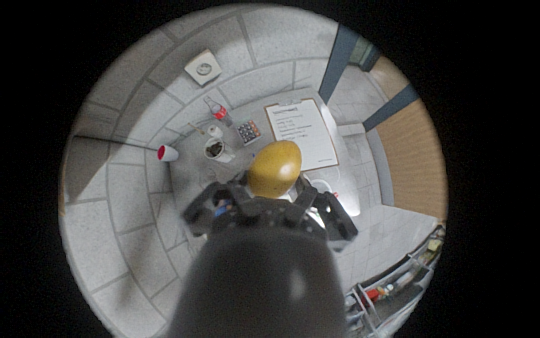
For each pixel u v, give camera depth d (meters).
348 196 0.324
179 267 0.431
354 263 1.065
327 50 0.105
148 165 0.400
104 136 0.145
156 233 0.382
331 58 0.130
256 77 0.252
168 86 0.173
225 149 0.343
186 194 0.500
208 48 0.106
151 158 0.419
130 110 0.157
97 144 0.128
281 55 0.160
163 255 0.376
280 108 0.345
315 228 0.063
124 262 0.195
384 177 0.765
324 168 0.340
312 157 0.343
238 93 0.317
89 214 0.110
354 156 0.967
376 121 0.598
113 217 0.204
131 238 0.259
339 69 0.168
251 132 0.377
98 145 0.134
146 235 0.330
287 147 0.110
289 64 0.196
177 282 0.379
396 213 0.802
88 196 0.111
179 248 0.479
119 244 0.202
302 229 0.063
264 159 0.119
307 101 0.312
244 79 0.253
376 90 0.577
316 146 0.333
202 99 0.291
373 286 0.775
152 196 0.406
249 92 0.324
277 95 0.342
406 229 0.711
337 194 0.334
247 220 0.066
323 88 0.299
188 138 0.468
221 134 0.410
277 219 0.071
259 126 0.379
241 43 0.112
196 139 0.456
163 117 0.283
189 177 0.485
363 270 1.016
